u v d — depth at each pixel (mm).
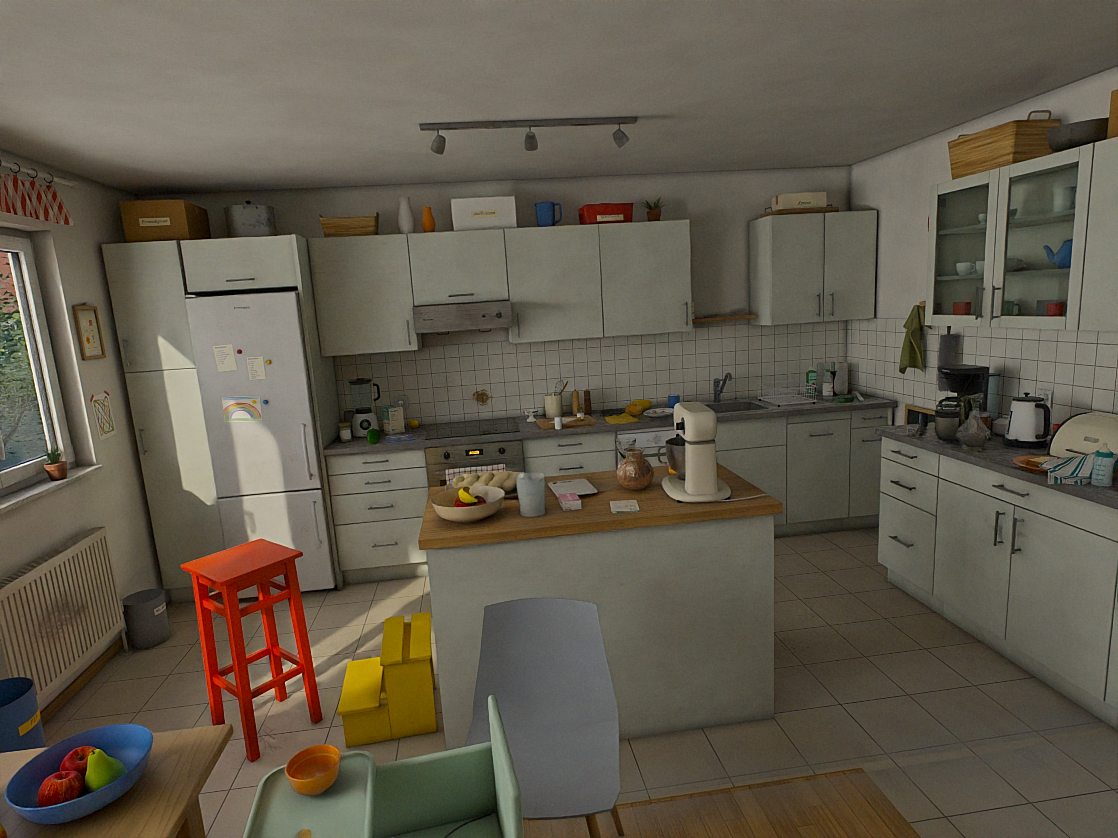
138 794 1340
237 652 2458
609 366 4628
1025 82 2852
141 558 3781
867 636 3149
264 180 3866
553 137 3287
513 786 1167
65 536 3119
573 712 1954
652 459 4172
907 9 2004
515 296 4124
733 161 4183
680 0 1845
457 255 4037
